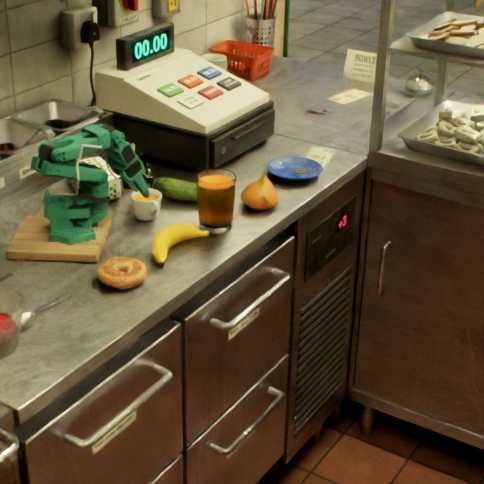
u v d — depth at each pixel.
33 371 1.479
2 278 1.729
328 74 2.873
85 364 1.509
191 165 2.183
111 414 1.628
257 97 2.309
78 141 1.762
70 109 2.264
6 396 1.421
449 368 2.423
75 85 2.390
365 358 2.556
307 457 2.614
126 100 2.225
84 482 1.612
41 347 1.539
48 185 2.096
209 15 2.823
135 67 2.277
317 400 2.458
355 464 2.593
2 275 1.745
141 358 1.664
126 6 2.347
